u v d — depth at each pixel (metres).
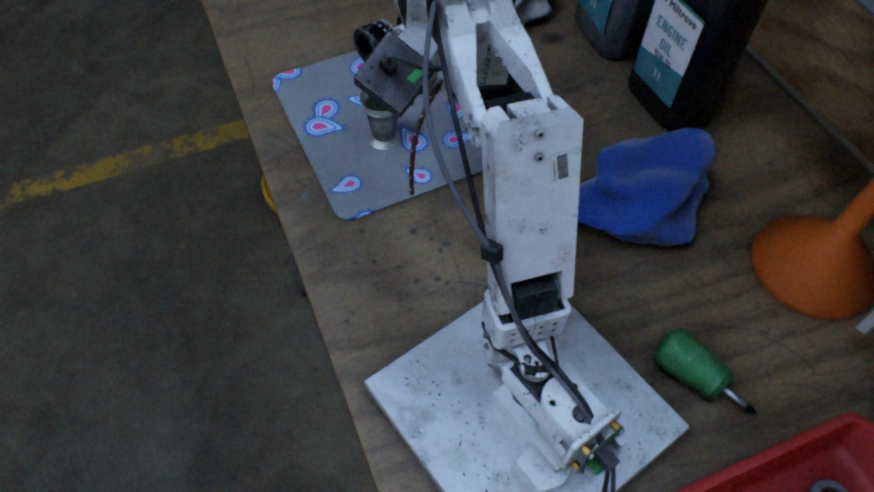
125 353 1.511
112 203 1.751
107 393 1.458
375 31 0.746
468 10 0.425
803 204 0.675
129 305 1.580
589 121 0.740
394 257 0.640
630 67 0.790
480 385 0.552
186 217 1.725
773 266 0.613
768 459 0.497
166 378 1.477
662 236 0.625
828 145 0.720
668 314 0.605
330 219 0.665
